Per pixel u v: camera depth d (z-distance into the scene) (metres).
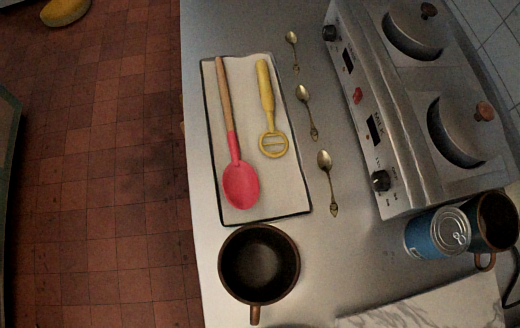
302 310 0.394
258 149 0.483
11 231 1.224
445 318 0.366
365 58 0.443
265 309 0.393
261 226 0.354
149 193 1.354
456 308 0.371
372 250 0.432
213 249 0.423
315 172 0.477
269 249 0.416
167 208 1.332
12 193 1.289
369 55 0.446
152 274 1.214
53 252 1.209
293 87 0.538
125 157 1.415
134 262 1.228
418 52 0.445
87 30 1.741
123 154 1.421
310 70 0.556
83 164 1.388
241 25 0.594
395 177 0.385
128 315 1.135
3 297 1.009
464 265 0.424
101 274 1.194
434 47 0.420
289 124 0.499
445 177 0.371
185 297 1.186
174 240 1.278
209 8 0.611
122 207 1.319
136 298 1.167
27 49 1.672
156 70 1.625
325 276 0.414
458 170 0.376
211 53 0.560
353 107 0.491
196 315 1.159
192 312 1.163
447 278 0.416
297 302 0.399
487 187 0.369
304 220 0.446
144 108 1.526
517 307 0.393
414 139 0.391
